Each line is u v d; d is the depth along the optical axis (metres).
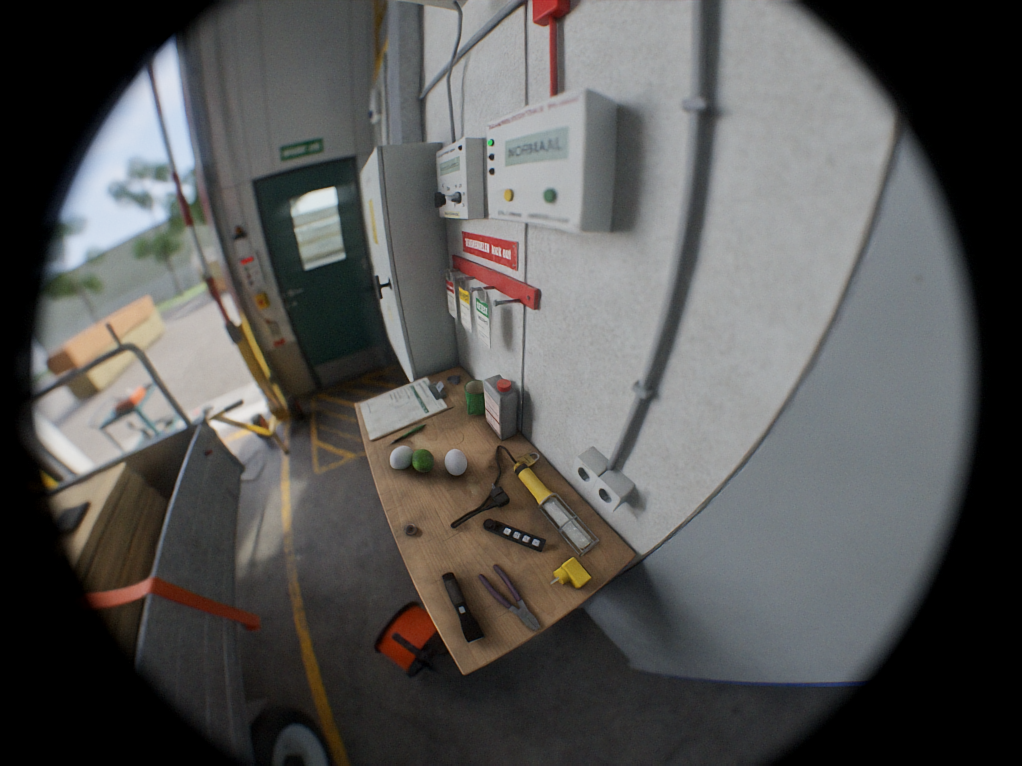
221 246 1.230
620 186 0.309
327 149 1.407
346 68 1.061
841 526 0.145
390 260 0.817
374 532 1.356
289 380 2.206
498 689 0.708
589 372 0.518
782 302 0.189
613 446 0.519
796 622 0.178
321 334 2.217
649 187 0.274
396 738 0.470
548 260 0.505
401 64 0.546
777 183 0.144
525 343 0.695
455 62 0.433
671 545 0.429
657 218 0.286
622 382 0.450
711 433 0.317
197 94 0.558
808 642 0.150
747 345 0.242
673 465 0.393
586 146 0.259
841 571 0.134
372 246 1.149
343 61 1.010
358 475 1.680
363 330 2.458
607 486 0.494
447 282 0.878
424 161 0.686
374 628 0.898
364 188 0.979
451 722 0.566
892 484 0.096
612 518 0.589
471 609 0.443
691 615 0.395
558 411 0.657
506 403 0.754
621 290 0.388
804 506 0.193
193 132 0.664
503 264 0.639
